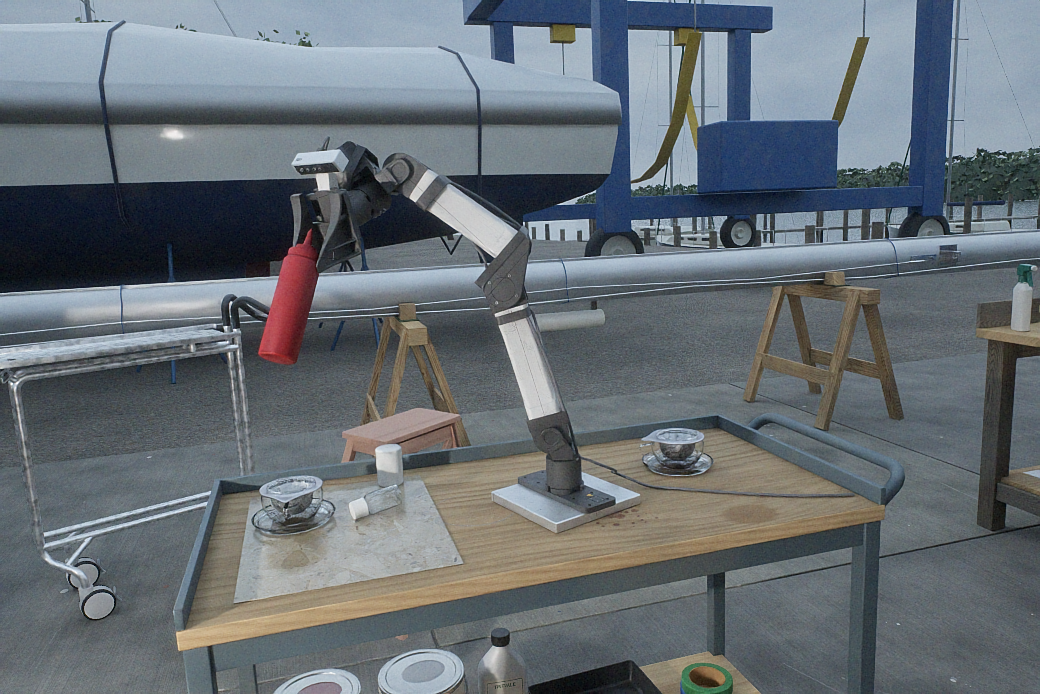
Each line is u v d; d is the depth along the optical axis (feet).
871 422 14.589
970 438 13.362
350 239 3.768
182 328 9.682
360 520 4.188
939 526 9.840
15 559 10.077
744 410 15.847
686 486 4.498
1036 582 8.315
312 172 3.759
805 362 16.897
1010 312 9.511
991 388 9.439
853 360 15.389
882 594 8.206
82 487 12.839
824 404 14.250
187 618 3.190
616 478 4.685
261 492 4.104
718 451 5.117
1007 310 9.492
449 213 3.993
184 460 14.099
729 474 4.668
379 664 7.318
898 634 7.438
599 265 13.584
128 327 11.496
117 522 11.213
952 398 16.070
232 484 4.712
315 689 4.656
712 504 4.208
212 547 3.930
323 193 3.741
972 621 7.608
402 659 4.940
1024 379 17.441
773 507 4.129
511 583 3.525
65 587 9.211
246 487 4.739
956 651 7.117
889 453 12.759
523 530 3.971
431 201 3.952
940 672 6.813
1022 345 9.413
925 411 15.179
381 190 4.027
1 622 8.438
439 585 3.423
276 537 4.009
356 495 4.576
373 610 3.349
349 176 3.939
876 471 11.939
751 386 16.483
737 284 14.327
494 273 3.970
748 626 7.696
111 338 9.177
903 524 9.949
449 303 12.878
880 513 4.102
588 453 5.197
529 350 4.107
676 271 13.986
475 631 7.827
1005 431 9.438
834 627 7.609
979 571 8.615
